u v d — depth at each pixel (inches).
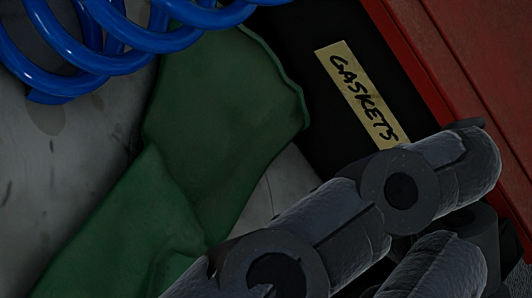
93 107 24.15
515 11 30.48
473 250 10.14
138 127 25.06
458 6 27.72
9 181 21.77
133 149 24.74
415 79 26.17
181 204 23.78
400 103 27.33
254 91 27.10
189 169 25.36
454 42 26.96
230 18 20.84
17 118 22.38
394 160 9.66
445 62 26.54
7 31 22.81
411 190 9.64
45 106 23.07
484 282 10.23
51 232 22.23
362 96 27.59
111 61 21.92
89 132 23.84
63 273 21.06
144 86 25.60
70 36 21.44
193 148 25.65
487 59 28.14
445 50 26.72
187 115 25.66
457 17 27.49
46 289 20.69
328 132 28.70
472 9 28.32
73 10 24.50
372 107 27.68
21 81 22.74
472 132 10.08
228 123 26.47
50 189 22.54
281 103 27.50
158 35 21.23
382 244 9.56
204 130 25.88
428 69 25.89
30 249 21.69
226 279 8.93
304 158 29.61
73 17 24.44
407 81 26.87
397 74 26.86
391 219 9.56
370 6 25.44
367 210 9.48
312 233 9.32
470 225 10.35
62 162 23.00
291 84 27.61
